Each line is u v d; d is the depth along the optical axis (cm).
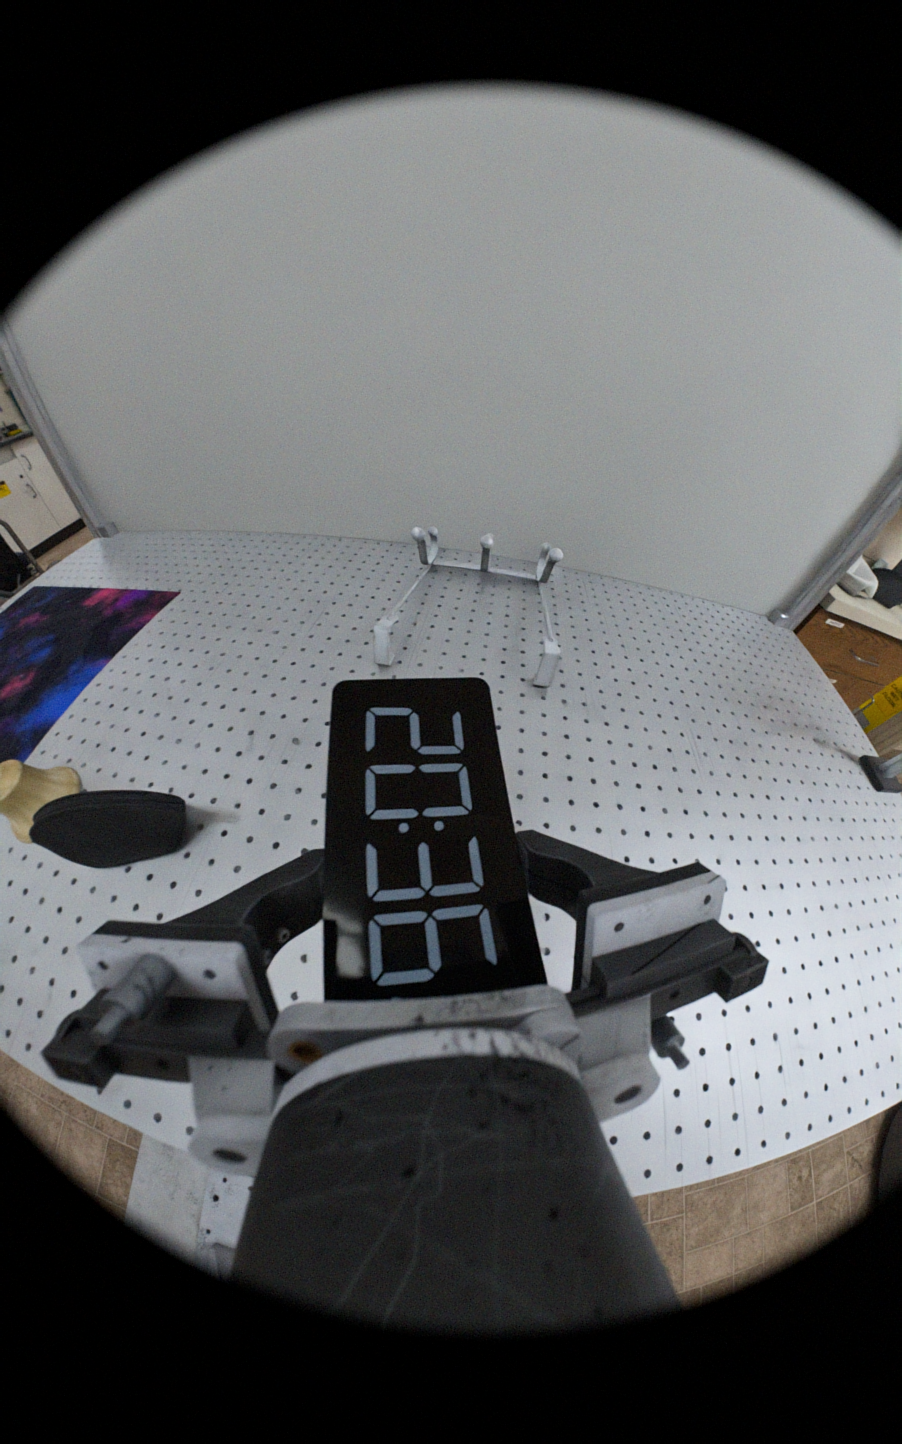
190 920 7.1
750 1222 36.9
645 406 36.0
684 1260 33.1
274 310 27.9
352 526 53.6
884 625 53.7
